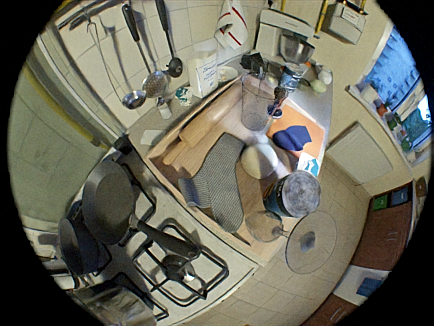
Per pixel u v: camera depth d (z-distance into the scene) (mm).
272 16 383
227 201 274
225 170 305
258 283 691
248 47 644
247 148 312
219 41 438
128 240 233
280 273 721
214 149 332
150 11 176
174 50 339
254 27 536
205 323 391
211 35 399
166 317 104
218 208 268
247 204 274
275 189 214
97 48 145
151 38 248
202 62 330
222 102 350
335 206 980
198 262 232
